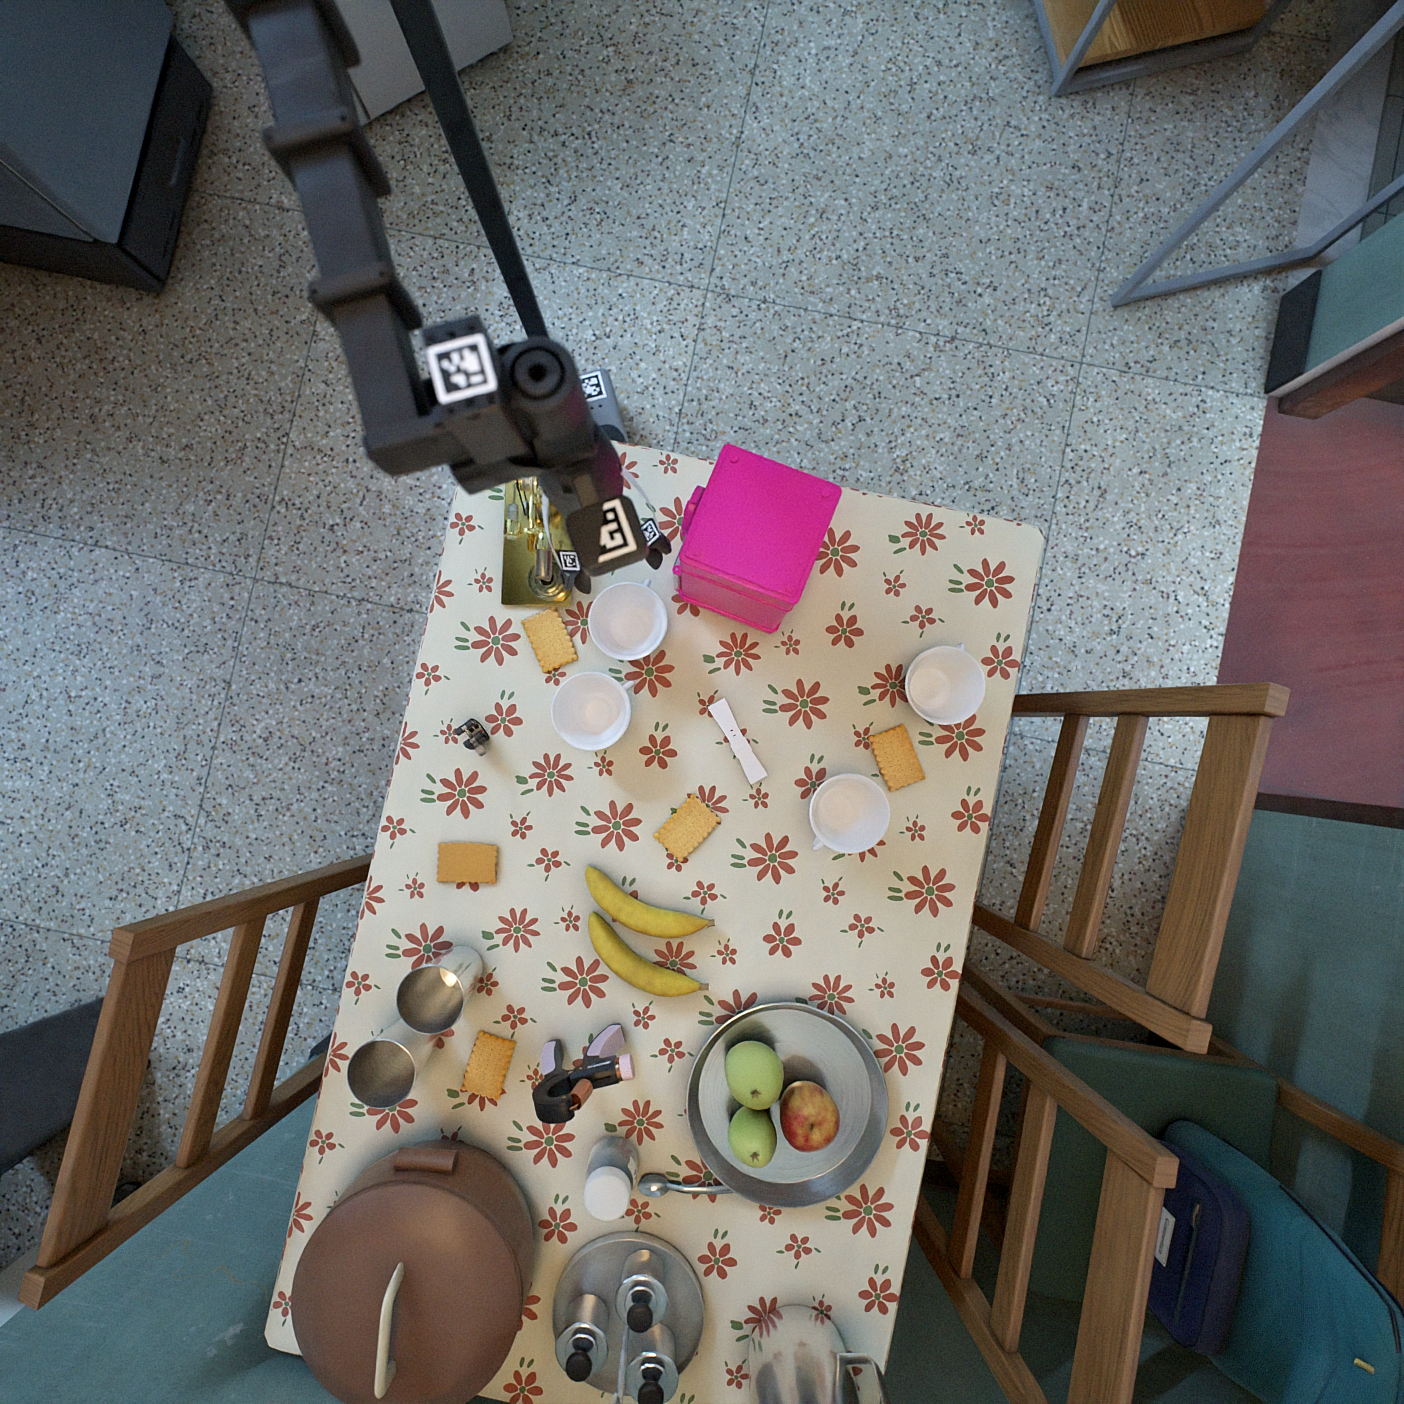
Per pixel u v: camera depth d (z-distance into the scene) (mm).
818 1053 850
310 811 1630
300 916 976
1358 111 1679
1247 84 1685
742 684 873
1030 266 1670
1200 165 1677
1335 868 1242
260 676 1645
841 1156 845
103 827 1633
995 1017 991
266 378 1677
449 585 882
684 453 1659
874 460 1653
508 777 870
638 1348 805
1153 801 1612
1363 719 1616
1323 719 1617
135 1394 779
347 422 1670
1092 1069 1132
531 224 1687
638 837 866
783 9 1704
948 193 1680
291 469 1666
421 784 871
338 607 1651
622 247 1682
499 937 862
